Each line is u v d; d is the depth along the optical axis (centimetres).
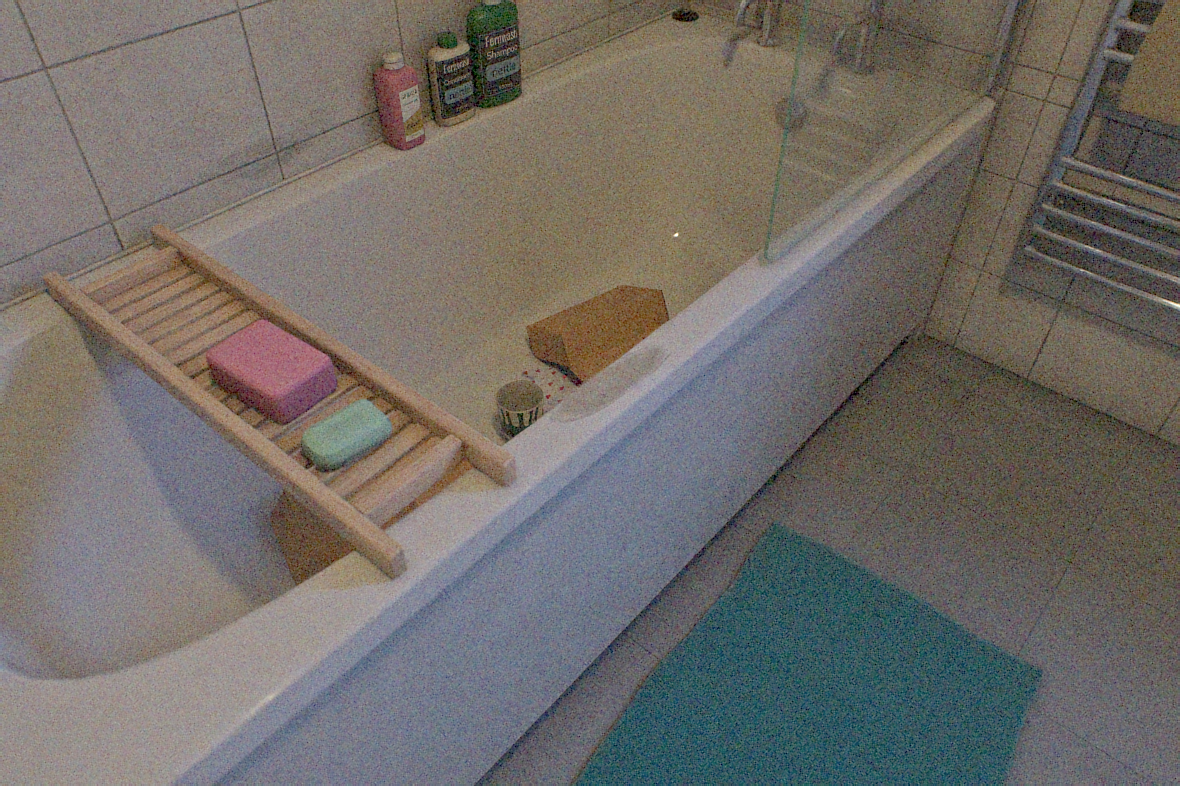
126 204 112.6
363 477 84.8
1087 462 162.3
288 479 82.2
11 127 98.5
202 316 104.3
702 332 103.3
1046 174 148.7
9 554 104.8
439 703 94.2
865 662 131.3
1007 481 158.8
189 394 90.4
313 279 133.0
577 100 161.0
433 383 158.1
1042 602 139.8
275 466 83.1
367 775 89.2
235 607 124.0
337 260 135.0
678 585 142.2
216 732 67.1
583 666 123.1
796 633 134.9
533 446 89.5
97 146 106.6
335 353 95.4
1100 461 162.5
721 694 127.5
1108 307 160.4
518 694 109.8
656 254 188.3
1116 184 140.8
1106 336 163.5
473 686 98.7
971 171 161.1
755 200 180.9
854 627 135.8
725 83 174.5
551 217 169.5
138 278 108.1
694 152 183.4
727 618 136.4
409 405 89.7
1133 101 131.6
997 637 135.1
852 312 144.0
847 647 133.2
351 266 137.6
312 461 84.7
